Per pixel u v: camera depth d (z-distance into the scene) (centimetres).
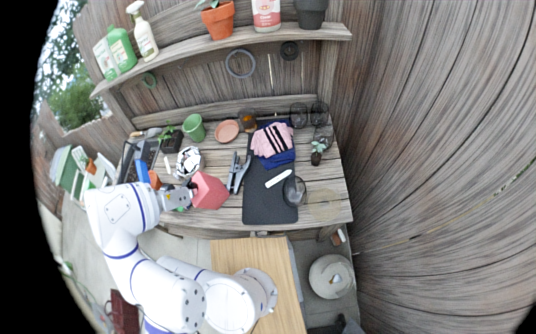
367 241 87.7
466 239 24.3
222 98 83.5
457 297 19.9
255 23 44.5
